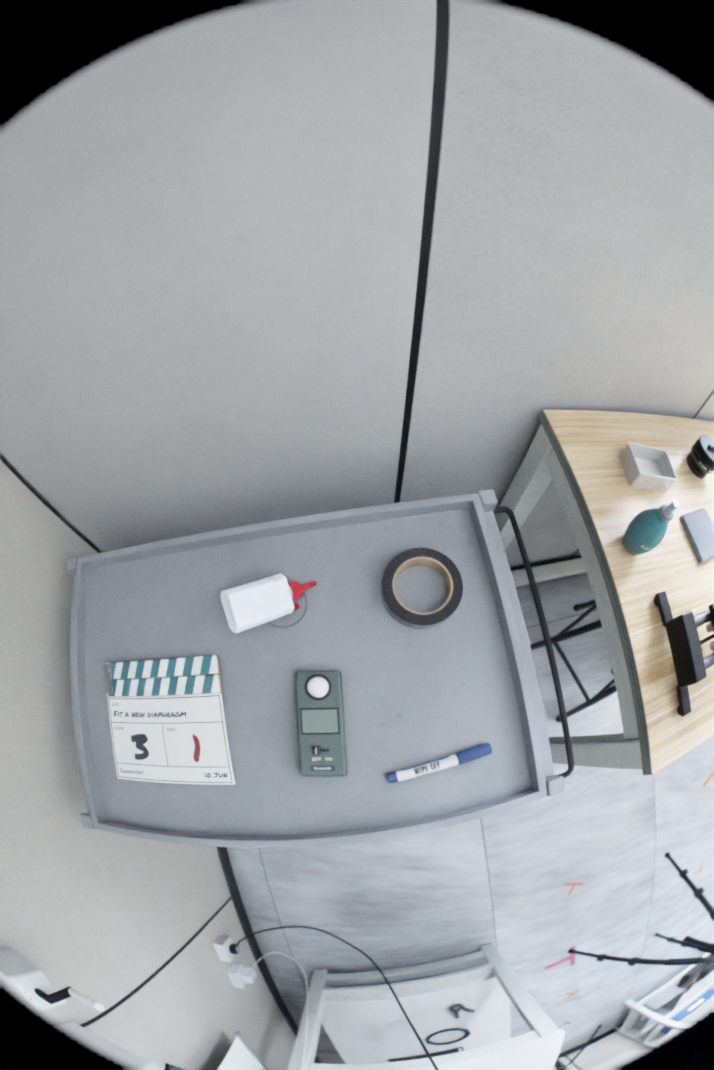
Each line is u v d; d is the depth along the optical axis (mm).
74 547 701
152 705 497
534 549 1286
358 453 699
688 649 404
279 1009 659
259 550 602
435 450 724
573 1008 572
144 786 453
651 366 534
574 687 1302
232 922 830
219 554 599
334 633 556
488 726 506
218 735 488
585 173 221
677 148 112
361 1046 472
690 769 1119
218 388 499
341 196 275
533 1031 265
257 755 487
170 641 544
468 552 605
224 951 630
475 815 435
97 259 253
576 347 505
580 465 578
